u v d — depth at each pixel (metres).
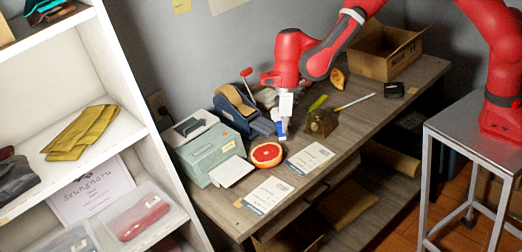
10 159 1.032
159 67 1.498
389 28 1.780
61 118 1.286
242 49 1.710
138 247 1.232
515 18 1.026
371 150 2.211
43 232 1.373
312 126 1.446
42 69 1.194
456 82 2.345
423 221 1.665
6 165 1.009
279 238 1.960
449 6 2.112
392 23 2.325
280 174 1.331
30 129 1.231
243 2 1.627
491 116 1.229
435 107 1.783
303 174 1.303
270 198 1.250
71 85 1.272
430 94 2.510
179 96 1.597
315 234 1.941
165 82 1.536
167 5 1.429
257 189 1.296
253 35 1.720
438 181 2.258
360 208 1.964
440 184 2.236
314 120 1.427
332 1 1.947
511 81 1.136
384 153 2.154
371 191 2.077
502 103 1.182
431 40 2.334
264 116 1.629
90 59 1.279
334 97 1.624
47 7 0.862
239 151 1.397
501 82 1.152
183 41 1.523
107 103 1.287
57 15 0.896
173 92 1.573
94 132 1.115
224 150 1.351
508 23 1.021
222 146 1.340
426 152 1.443
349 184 2.105
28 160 1.114
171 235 1.762
